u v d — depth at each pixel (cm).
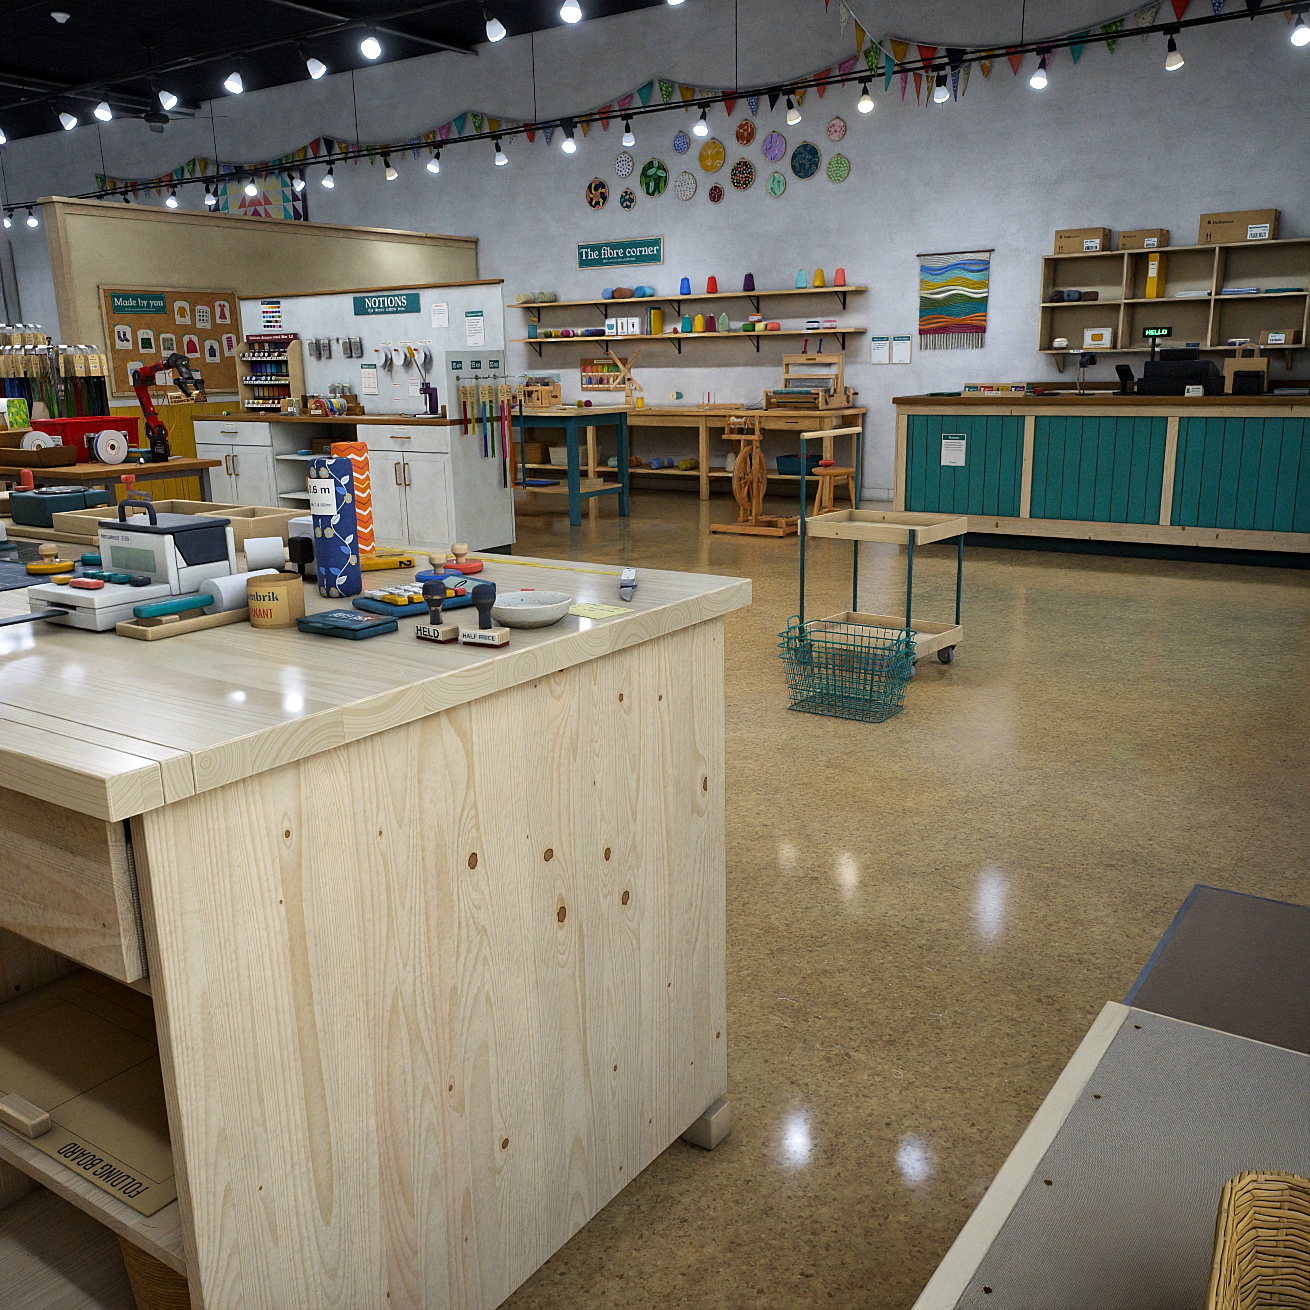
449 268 1220.1
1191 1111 123.3
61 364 689.9
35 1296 157.3
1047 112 912.4
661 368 1151.0
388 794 131.3
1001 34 919.4
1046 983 248.2
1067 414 742.5
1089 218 911.1
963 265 970.8
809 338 1058.9
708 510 1011.9
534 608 150.7
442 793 138.2
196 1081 115.4
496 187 1216.3
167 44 1177.0
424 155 1260.0
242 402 899.0
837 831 328.7
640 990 177.7
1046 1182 113.1
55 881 115.0
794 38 1010.7
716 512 998.0
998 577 688.2
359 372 839.4
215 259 1004.8
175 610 155.2
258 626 156.5
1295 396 675.2
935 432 793.1
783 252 1055.9
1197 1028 138.1
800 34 1007.1
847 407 1052.3
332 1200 131.9
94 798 102.5
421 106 1248.7
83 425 613.7
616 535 881.5
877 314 1019.6
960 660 506.6
